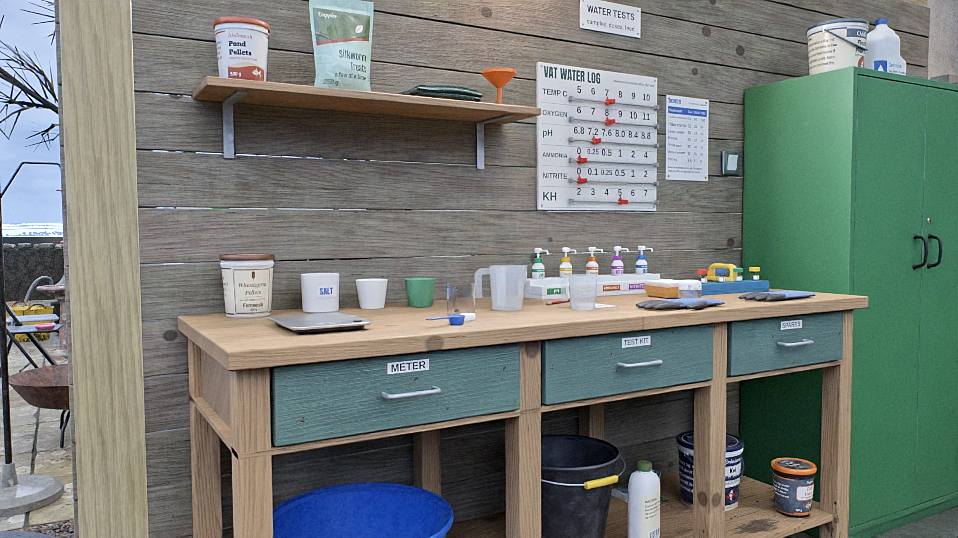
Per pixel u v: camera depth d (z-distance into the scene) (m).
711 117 2.689
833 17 3.025
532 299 2.147
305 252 1.946
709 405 1.915
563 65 2.325
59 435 3.913
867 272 2.470
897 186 2.536
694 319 1.817
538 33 2.287
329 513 1.903
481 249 2.220
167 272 1.774
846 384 2.205
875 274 2.494
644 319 1.732
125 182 0.820
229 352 1.254
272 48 1.880
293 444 1.353
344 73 1.836
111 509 0.827
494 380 1.556
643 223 2.547
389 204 2.059
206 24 1.795
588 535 1.934
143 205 1.740
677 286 2.137
